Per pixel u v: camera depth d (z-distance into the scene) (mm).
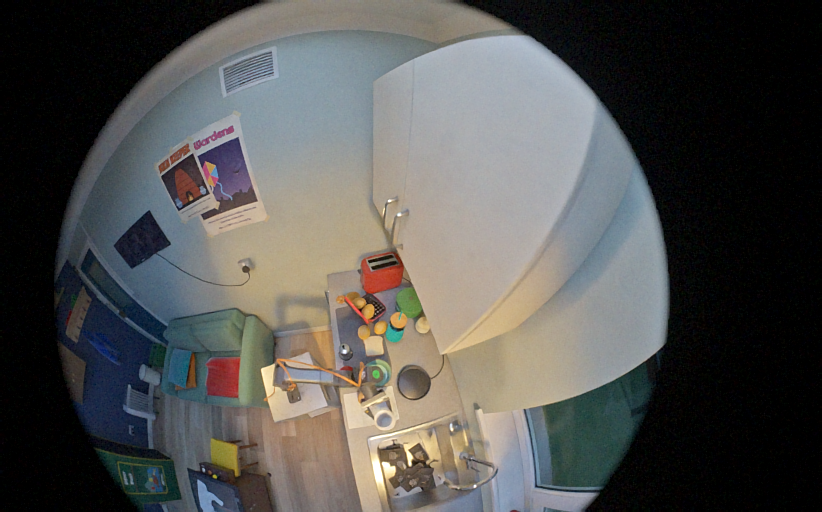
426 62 128
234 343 1298
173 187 481
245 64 195
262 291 1306
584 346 183
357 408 779
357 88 407
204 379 1221
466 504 395
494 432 514
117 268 555
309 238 1018
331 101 445
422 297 478
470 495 427
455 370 834
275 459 1173
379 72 345
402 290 1092
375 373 571
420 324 957
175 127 252
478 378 636
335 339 997
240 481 710
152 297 978
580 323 200
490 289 219
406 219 487
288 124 491
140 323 1207
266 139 517
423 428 701
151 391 1247
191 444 1039
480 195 194
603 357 120
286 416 810
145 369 1175
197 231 746
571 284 225
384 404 787
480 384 619
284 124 486
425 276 439
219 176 568
